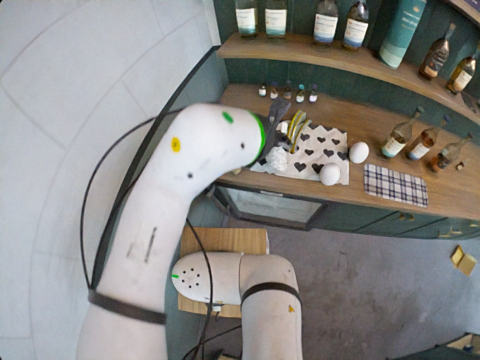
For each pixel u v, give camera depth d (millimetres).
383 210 792
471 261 1082
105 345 80
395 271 1271
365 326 1086
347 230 1277
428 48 457
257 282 326
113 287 132
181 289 346
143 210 205
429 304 1075
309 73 783
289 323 235
